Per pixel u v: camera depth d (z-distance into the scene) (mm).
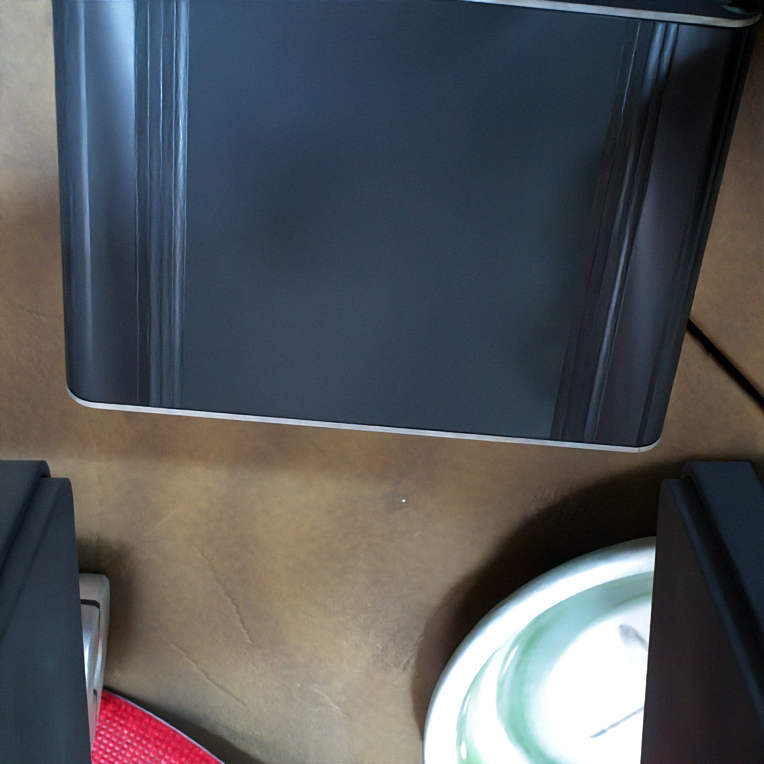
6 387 263
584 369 214
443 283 206
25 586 112
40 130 236
